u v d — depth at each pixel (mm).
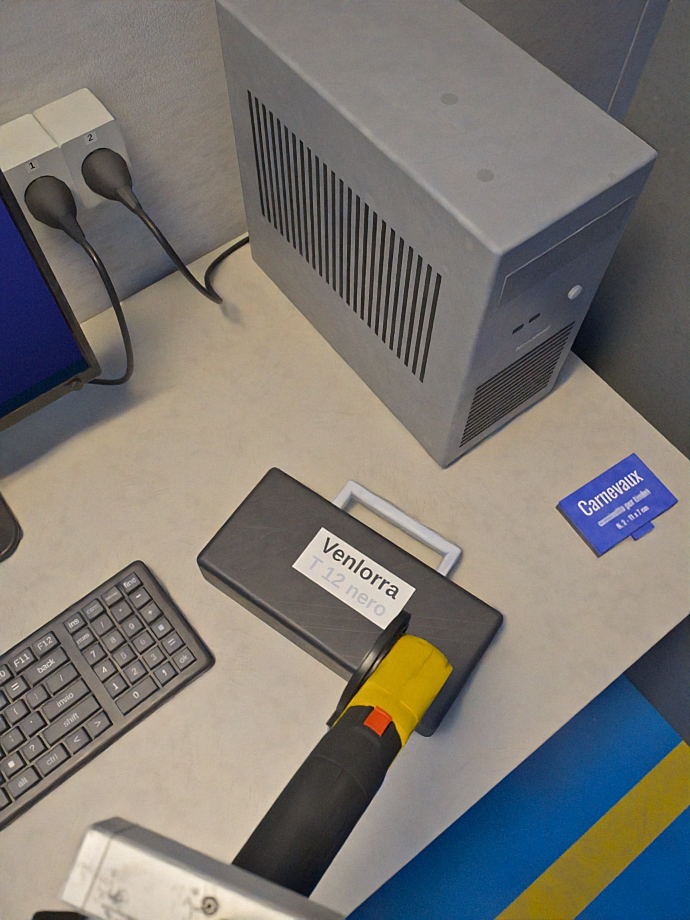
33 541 842
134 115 814
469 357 681
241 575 761
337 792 377
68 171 746
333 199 724
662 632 799
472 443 871
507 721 759
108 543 841
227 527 784
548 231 585
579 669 782
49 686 750
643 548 841
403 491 870
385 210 658
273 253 929
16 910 686
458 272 618
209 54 816
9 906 687
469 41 667
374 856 706
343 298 832
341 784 380
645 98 752
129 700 747
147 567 829
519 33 1114
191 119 863
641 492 853
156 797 727
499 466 885
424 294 682
